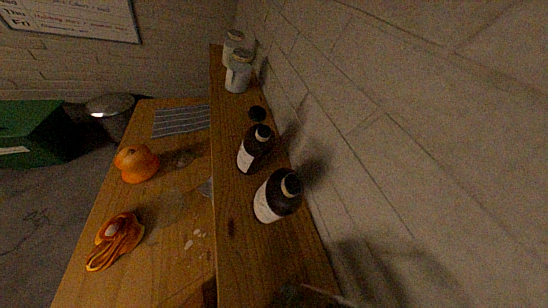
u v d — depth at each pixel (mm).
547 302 98
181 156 716
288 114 436
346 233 251
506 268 113
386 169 198
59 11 785
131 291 420
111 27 934
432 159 158
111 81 1170
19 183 905
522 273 107
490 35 125
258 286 222
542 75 103
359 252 228
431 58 160
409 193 174
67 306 367
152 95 1425
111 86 1193
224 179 320
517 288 108
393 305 183
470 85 135
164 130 819
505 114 118
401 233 179
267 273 236
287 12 452
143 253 482
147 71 1242
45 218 851
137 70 1199
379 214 204
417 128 170
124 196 566
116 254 443
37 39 824
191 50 1288
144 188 608
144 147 568
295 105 404
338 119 275
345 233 253
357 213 233
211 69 602
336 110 280
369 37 225
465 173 136
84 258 430
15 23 742
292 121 416
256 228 277
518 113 112
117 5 876
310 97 348
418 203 166
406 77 181
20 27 759
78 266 416
